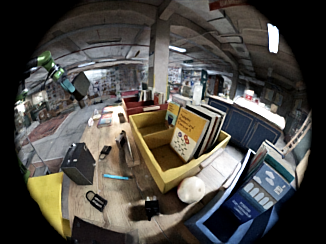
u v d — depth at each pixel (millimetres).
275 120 663
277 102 2298
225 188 161
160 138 415
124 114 796
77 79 268
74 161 175
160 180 213
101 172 278
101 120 613
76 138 1425
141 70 6953
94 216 119
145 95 914
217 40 2148
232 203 135
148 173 312
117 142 390
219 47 2377
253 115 1037
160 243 89
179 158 374
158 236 110
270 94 2684
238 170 200
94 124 606
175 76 8980
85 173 202
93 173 258
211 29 1552
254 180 108
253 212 67
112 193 215
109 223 118
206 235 63
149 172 316
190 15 1120
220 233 83
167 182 187
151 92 931
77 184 187
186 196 181
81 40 1446
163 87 2168
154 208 168
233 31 830
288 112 1560
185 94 4034
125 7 631
